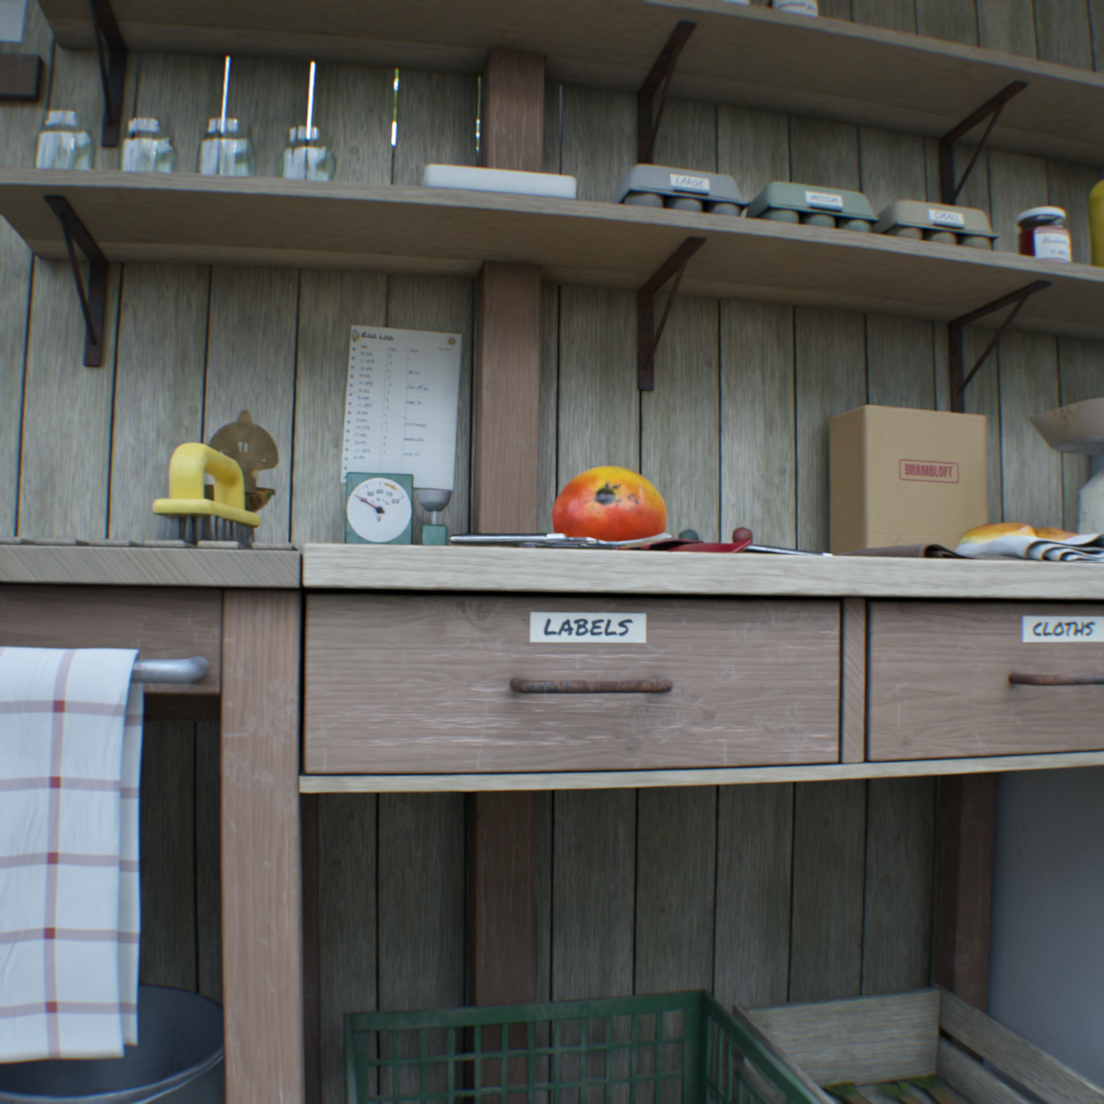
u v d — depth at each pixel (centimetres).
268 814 71.1
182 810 124.8
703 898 137.9
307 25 122.3
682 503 139.5
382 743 73.1
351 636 72.9
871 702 81.0
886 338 147.1
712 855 138.4
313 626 72.4
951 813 134.0
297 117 131.1
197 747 125.5
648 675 77.2
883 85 134.9
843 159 147.1
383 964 128.9
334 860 128.3
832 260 124.3
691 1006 118.8
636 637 77.1
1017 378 151.5
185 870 124.5
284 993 70.8
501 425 127.3
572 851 134.5
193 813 125.2
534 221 114.0
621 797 136.1
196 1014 100.9
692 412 140.4
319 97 131.8
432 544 124.8
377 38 125.9
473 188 110.5
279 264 128.2
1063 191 155.2
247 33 123.7
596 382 137.8
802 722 79.6
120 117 126.1
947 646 82.5
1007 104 137.7
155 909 123.6
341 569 71.3
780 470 142.7
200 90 128.7
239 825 70.7
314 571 70.9
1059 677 80.3
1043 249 130.6
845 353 145.6
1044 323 146.8
